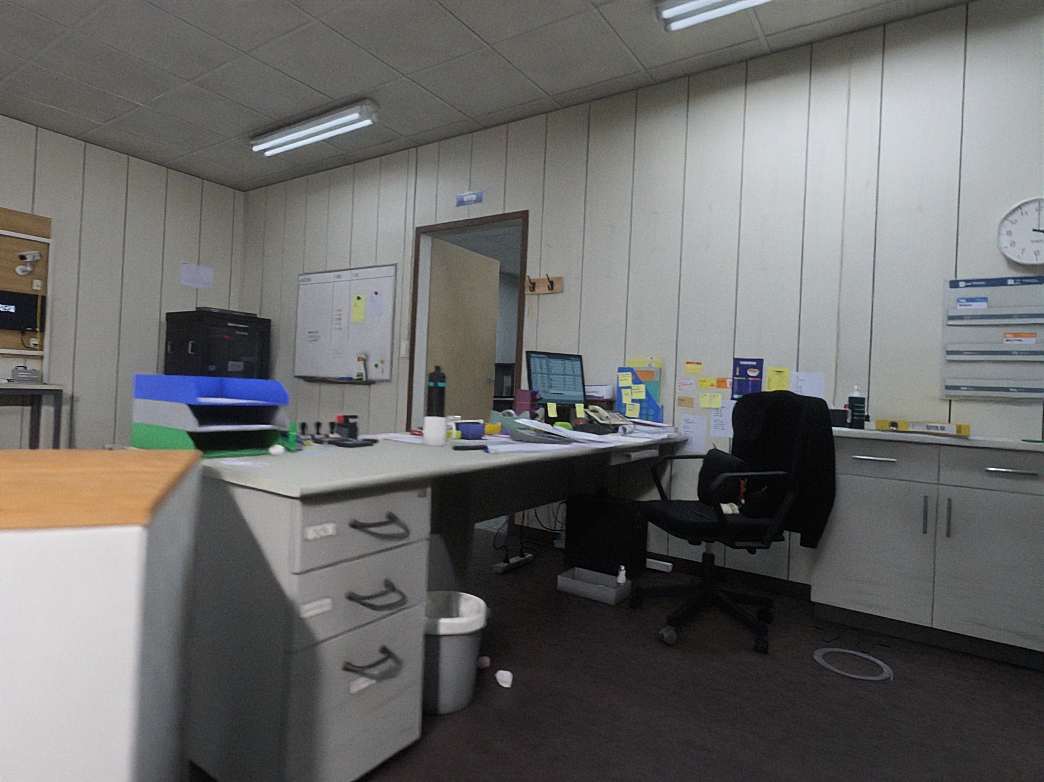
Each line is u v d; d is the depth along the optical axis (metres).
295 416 5.090
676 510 2.442
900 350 2.637
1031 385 2.372
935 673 2.112
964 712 1.851
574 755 1.540
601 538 3.098
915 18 2.644
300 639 1.216
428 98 3.615
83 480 0.889
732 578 3.007
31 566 0.674
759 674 2.041
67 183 4.485
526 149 3.814
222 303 5.513
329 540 1.268
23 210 4.272
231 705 1.315
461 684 1.714
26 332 4.288
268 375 5.331
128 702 0.713
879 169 2.704
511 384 8.637
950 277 2.543
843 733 1.701
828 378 2.795
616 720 1.713
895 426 2.458
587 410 3.224
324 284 4.906
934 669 2.144
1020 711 1.873
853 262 2.751
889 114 2.689
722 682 1.971
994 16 2.486
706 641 2.295
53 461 1.048
